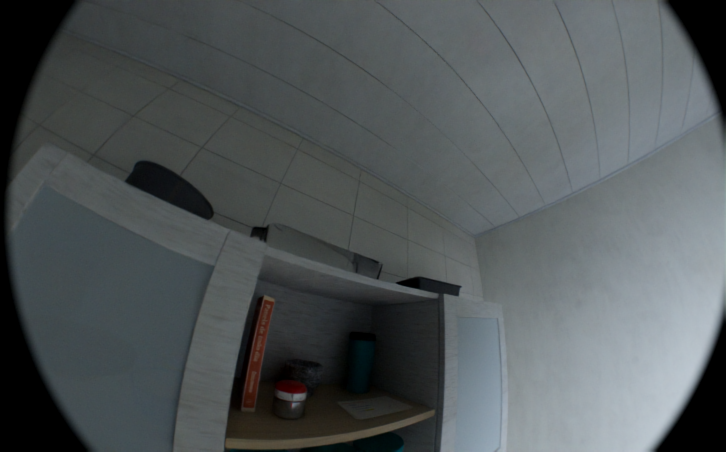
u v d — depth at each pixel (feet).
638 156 1.771
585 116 1.681
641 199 1.719
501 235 4.156
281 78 1.933
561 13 0.901
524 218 3.780
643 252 1.550
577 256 2.559
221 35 1.395
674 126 1.044
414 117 2.306
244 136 2.084
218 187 1.694
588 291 2.189
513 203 3.495
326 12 1.332
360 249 2.487
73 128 0.715
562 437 1.359
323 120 2.450
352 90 2.069
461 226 4.445
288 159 2.366
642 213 1.675
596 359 1.628
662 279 1.178
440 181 3.270
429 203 3.816
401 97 2.106
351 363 1.528
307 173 2.463
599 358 1.597
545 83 1.552
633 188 1.870
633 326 1.354
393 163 3.027
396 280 2.630
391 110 2.258
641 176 1.751
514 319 3.155
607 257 2.076
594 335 1.825
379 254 2.641
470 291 3.689
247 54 1.638
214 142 1.811
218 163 1.772
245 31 1.411
